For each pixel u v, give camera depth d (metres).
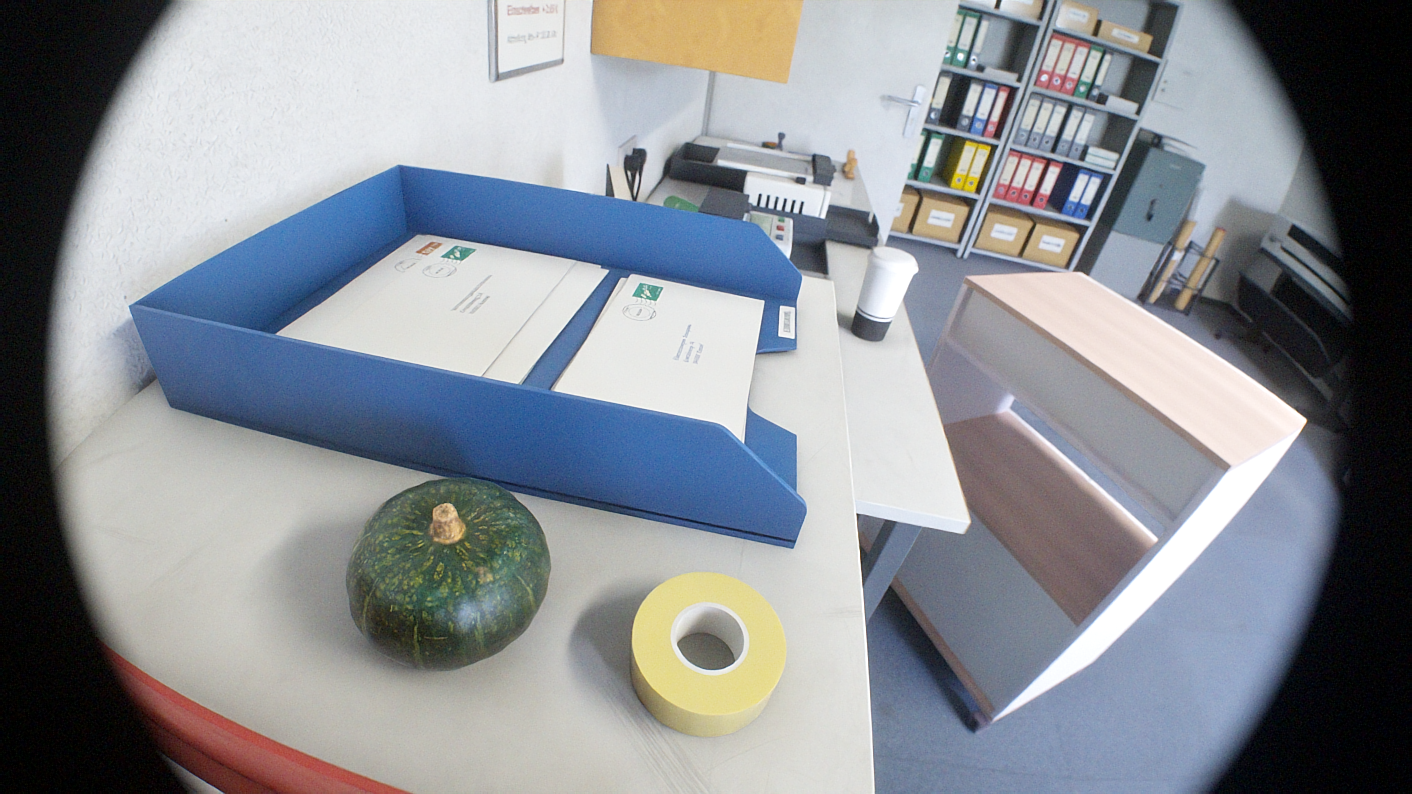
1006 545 1.152
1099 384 0.952
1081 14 2.969
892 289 1.035
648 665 0.192
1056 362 1.026
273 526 0.234
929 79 2.286
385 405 0.251
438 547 0.186
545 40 0.739
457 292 0.396
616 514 0.269
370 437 0.265
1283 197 3.509
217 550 0.218
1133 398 0.877
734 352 0.381
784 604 0.242
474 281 0.412
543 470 0.260
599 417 0.237
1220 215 3.707
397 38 0.460
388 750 0.172
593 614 0.226
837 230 1.578
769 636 0.208
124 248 0.267
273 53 0.338
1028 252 3.835
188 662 0.178
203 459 0.256
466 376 0.235
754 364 0.393
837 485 0.306
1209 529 0.976
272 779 0.134
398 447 0.266
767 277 0.459
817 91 2.401
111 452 0.246
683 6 0.877
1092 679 1.395
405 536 0.186
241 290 0.314
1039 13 3.089
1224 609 1.622
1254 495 2.144
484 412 0.244
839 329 1.134
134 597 0.191
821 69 2.349
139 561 0.205
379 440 0.265
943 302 3.245
